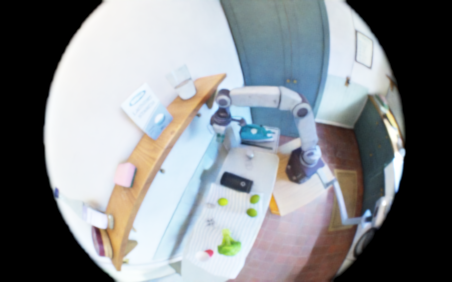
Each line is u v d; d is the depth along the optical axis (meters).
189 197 0.633
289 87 0.997
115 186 0.226
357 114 0.931
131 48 0.208
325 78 0.680
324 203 0.852
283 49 0.709
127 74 0.239
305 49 0.594
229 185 0.586
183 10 0.297
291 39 0.585
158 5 0.175
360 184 0.628
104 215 0.116
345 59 0.557
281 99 0.263
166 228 0.447
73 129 0.091
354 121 1.063
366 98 0.615
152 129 0.278
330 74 0.896
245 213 0.522
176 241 0.508
